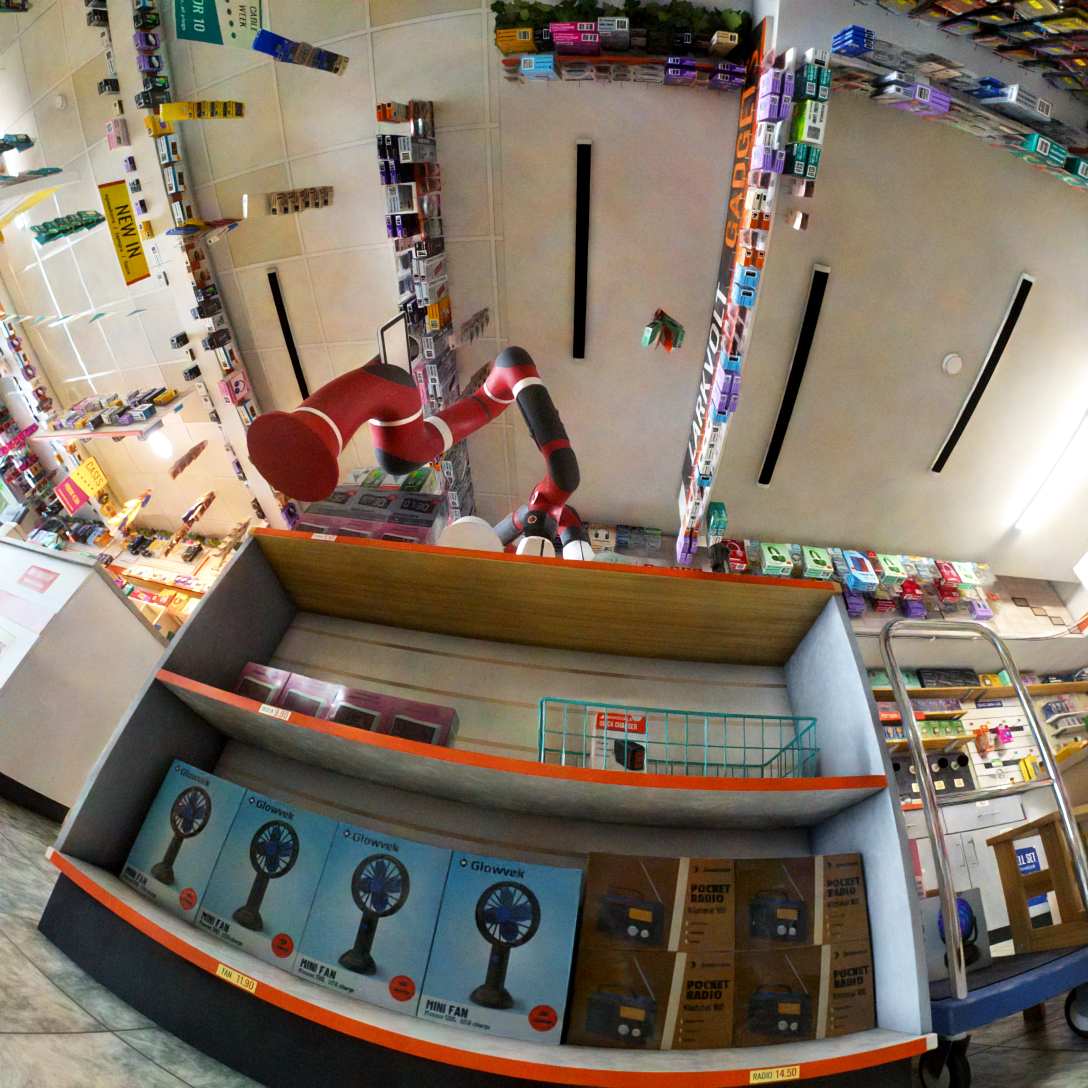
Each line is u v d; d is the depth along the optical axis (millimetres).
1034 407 1713
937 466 2077
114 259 2163
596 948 471
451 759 585
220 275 2299
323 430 790
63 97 1239
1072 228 1068
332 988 403
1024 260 1264
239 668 882
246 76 1437
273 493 3340
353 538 900
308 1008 321
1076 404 1610
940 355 1702
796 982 407
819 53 905
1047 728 2518
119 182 1438
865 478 2271
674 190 1824
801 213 1296
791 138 1196
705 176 1749
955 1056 246
